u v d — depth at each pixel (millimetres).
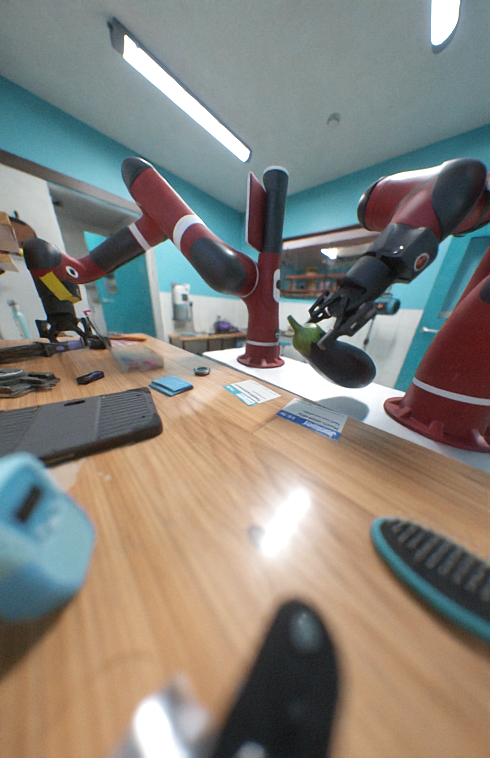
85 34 1216
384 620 130
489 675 113
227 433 307
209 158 2179
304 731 58
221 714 60
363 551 168
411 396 422
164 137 1944
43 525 115
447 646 122
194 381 496
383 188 342
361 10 1033
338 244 4751
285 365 764
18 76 1489
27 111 1616
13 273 1253
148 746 67
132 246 706
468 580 142
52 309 595
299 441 301
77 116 1788
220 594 136
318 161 2098
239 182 2564
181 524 177
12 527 99
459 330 324
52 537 119
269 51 1228
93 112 1736
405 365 2137
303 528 182
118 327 3765
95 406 316
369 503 211
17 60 1384
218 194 2885
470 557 144
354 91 1411
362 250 6965
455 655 119
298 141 1868
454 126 1607
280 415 368
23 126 1623
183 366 602
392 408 453
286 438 306
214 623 124
